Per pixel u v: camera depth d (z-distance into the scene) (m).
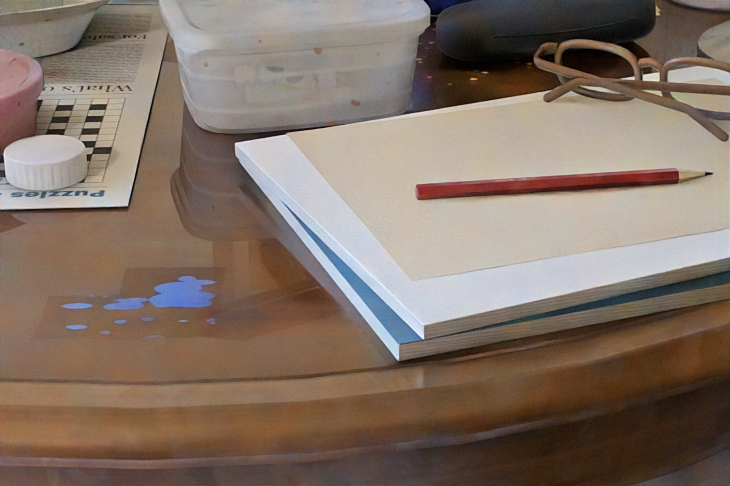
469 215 0.801
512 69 1.059
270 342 0.719
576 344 0.716
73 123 0.966
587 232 0.783
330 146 0.888
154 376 0.691
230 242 0.815
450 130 0.909
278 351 0.711
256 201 0.863
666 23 1.150
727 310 0.745
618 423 0.757
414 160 0.869
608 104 0.947
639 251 0.764
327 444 0.669
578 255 0.760
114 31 1.132
